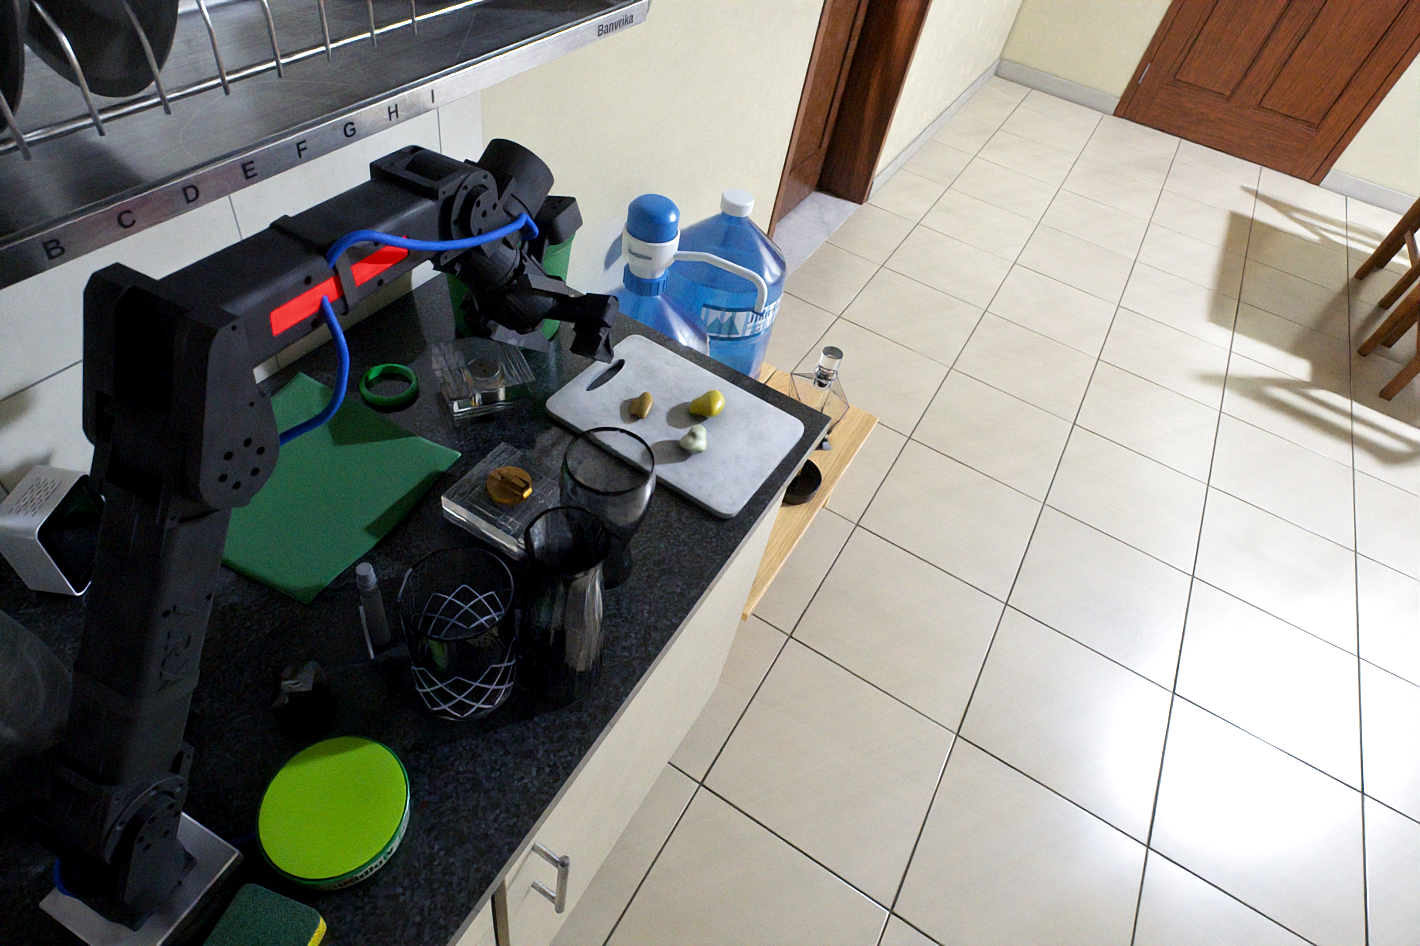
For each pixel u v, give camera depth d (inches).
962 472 89.99
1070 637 76.46
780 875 58.24
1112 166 153.74
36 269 17.45
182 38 26.00
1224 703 73.68
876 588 77.26
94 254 28.96
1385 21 142.75
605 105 53.40
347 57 26.71
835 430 74.36
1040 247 128.03
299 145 21.71
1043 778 66.22
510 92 44.70
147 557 18.00
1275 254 137.57
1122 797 66.04
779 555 63.44
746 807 61.25
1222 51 156.73
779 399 42.76
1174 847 63.74
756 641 71.39
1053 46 170.65
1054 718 70.21
